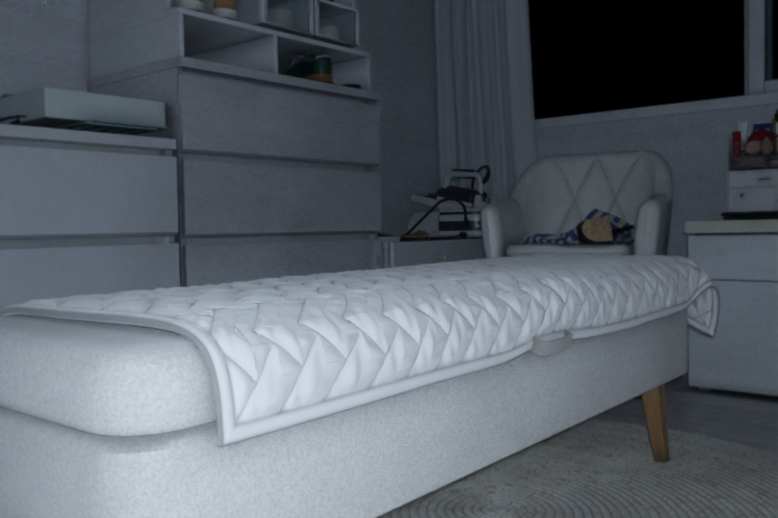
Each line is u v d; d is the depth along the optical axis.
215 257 2.136
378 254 2.660
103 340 0.722
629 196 2.813
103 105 1.922
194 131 2.080
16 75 2.207
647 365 1.491
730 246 2.387
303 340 0.776
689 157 3.010
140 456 0.668
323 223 2.456
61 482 0.712
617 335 1.385
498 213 2.599
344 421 0.843
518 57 3.365
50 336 0.766
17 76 2.209
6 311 0.948
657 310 1.467
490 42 3.466
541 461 1.740
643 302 1.414
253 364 0.721
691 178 3.008
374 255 2.644
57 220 1.792
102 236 1.889
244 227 2.213
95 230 1.865
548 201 2.929
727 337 2.403
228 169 2.168
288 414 0.752
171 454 0.678
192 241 2.137
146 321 0.754
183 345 0.705
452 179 3.339
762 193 2.604
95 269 1.865
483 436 1.054
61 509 0.715
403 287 1.028
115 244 1.960
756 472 1.642
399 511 1.459
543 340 1.144
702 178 2.981
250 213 2.229
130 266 1.937
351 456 0.852
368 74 2.629
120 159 1.914
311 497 0.806
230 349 0.713
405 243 2.701
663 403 1.693
